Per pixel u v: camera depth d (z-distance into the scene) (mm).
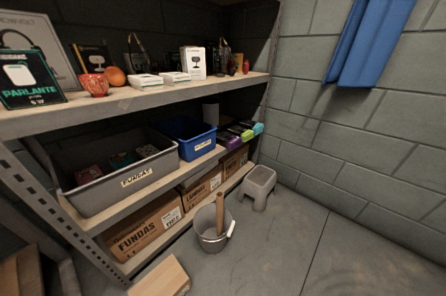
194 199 941
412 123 672
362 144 819
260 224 990
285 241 903
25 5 478
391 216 866
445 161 654
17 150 578
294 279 752
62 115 339
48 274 751
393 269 795
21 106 321
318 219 1027
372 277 765
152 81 482
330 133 897
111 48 664
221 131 978
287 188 1256
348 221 1019
